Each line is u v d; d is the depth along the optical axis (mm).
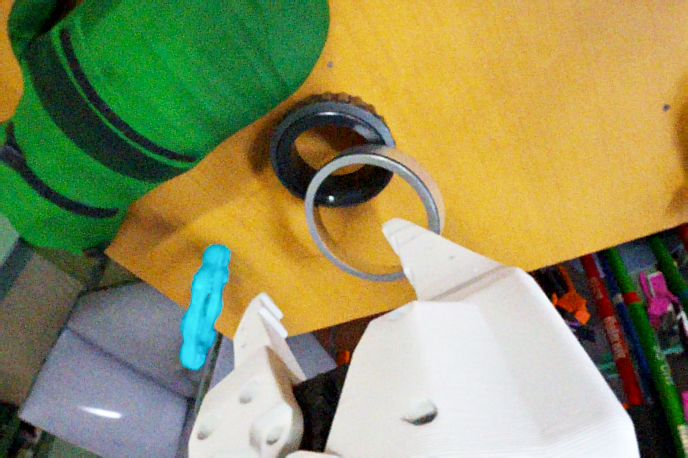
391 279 241
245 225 316
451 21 196
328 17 189
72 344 1186
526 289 65
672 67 198
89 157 203
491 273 78
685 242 453
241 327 128
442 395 52
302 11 179
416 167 211
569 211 281
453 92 224
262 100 204
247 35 178
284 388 72
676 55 193
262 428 66
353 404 57
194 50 176
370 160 210
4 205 249
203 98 191
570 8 184
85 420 1129
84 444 1158
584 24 189
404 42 206
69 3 197
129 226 327
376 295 374
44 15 178
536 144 244
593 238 299
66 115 188
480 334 62
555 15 188
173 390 1365
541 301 62
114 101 183
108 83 179
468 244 314
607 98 217
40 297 1933
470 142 247
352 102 217
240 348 117
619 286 403
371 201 288
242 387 74
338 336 1960
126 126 190
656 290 877
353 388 59
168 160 214
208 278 275
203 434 72
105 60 175
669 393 313
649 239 454
